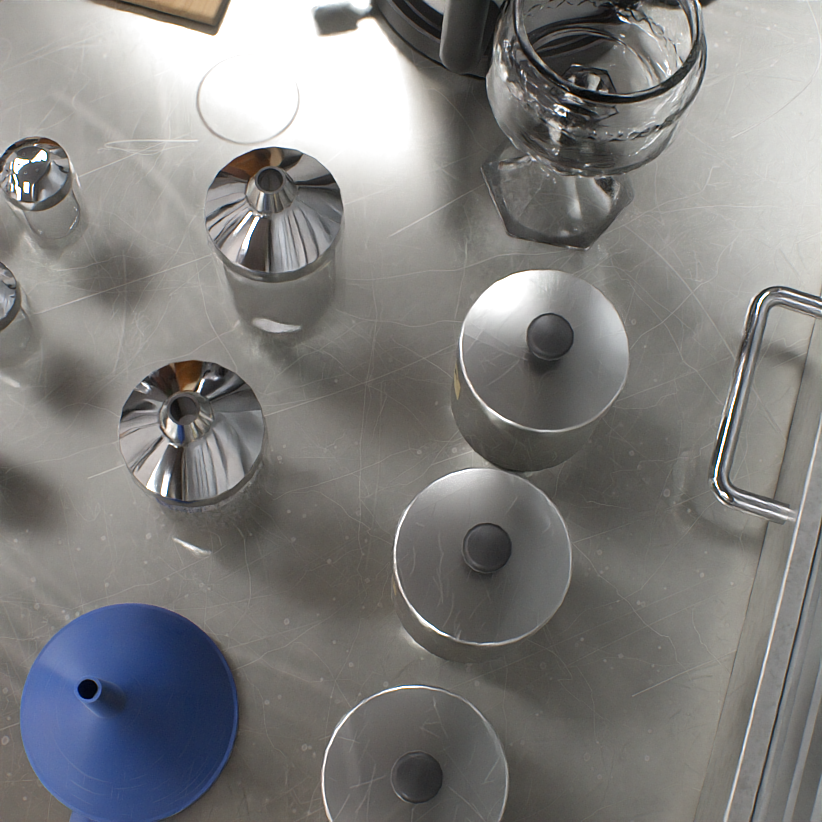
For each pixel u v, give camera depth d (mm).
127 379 778
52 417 771
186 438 636
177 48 840
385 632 742
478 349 698
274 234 677
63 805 711
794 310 762
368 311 794
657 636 745
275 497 761
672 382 787
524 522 673
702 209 819
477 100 836
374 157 823
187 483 646
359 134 827
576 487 768
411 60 842
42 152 737
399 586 663
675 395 785
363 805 633
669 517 764
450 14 708
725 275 807
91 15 846
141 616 724
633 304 800
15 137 820
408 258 804
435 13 818
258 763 720
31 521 753
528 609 661
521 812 717
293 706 729
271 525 757
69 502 757
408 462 769
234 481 652
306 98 833
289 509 760
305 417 775
